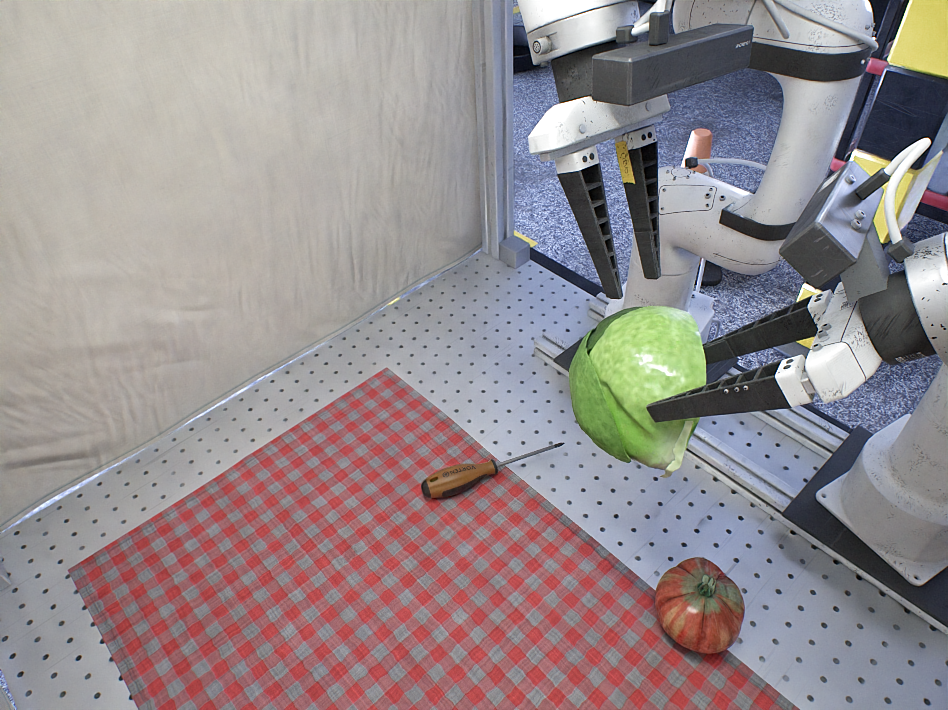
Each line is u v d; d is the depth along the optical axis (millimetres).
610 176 2707
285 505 827
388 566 766
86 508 841
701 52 419
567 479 850
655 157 519
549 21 448
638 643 694
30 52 605
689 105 3120
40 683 691
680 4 620
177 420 918
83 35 626
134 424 872
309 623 723
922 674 662
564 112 460
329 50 803
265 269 894
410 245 1065
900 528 679
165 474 871
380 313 1077
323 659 695
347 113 864
